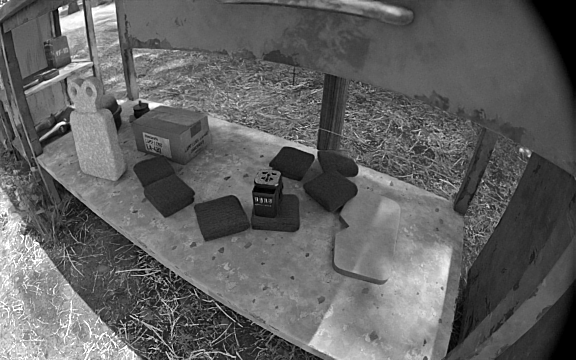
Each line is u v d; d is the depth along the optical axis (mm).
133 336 736
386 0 158
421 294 513
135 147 938
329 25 192
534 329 291
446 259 574
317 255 604
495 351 233
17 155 1451
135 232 652
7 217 1083
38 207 1008
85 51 3673
